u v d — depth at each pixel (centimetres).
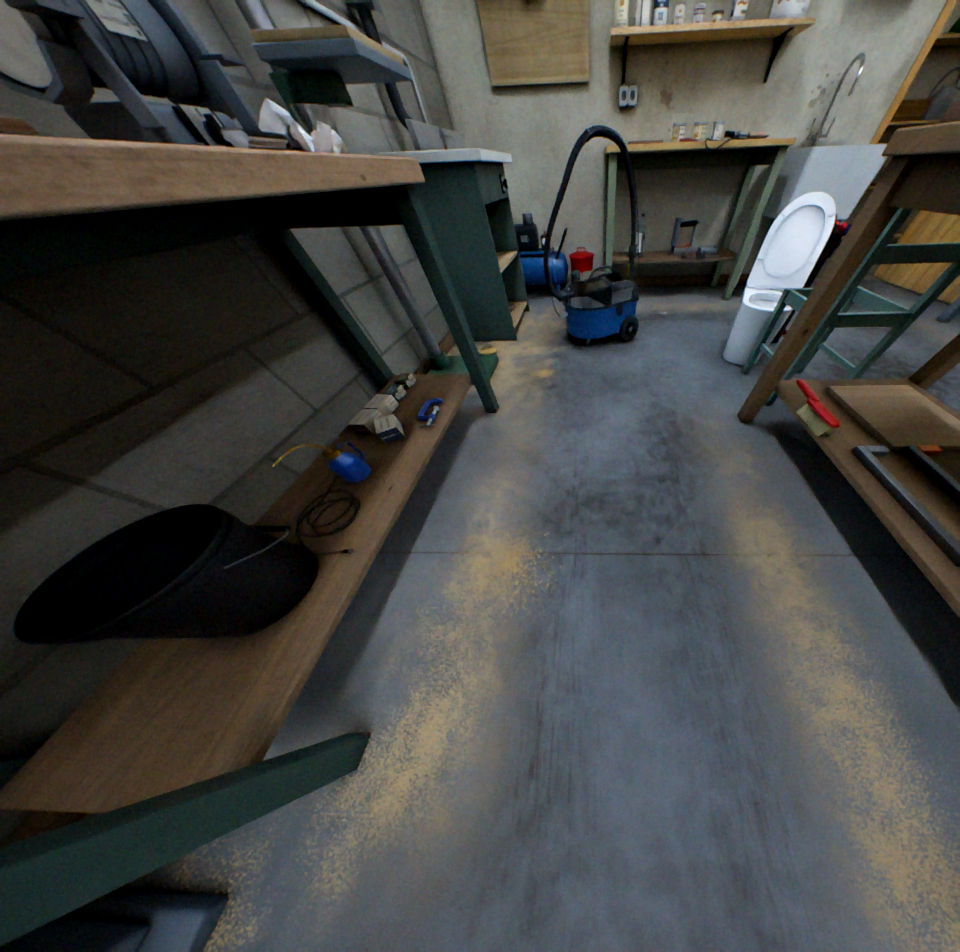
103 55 36.4
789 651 64.9
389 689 62.1
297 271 83.5
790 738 55.1
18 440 45.4
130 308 56.4
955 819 47.9
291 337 86.4
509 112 180.7
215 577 43.2
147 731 44.0
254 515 76.9
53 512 48.3
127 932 39.4
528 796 50.9
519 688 61.6
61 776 40.9
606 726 57.0
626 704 59.3
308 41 64.9
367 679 63.4
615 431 120.5
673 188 209.0
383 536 67.6
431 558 83.0
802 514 89.8
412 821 49.3
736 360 155.5
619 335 189.0
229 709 45.6
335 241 101.3
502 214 176.3
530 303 239.5
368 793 51.7
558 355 171.2
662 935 41.4
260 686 47.5
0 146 20.3
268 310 80.3
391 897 44.2
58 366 48.8
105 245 50.1
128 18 40.4
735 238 233.4
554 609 72.5
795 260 134.6
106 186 24.7
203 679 48.4
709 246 223.7
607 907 43.1
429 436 91.6
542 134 188.2
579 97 175.4
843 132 185.4
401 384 110.3
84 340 51.3
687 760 53.5
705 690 60.5
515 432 121.9
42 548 47.3
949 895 42.9
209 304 68.0
